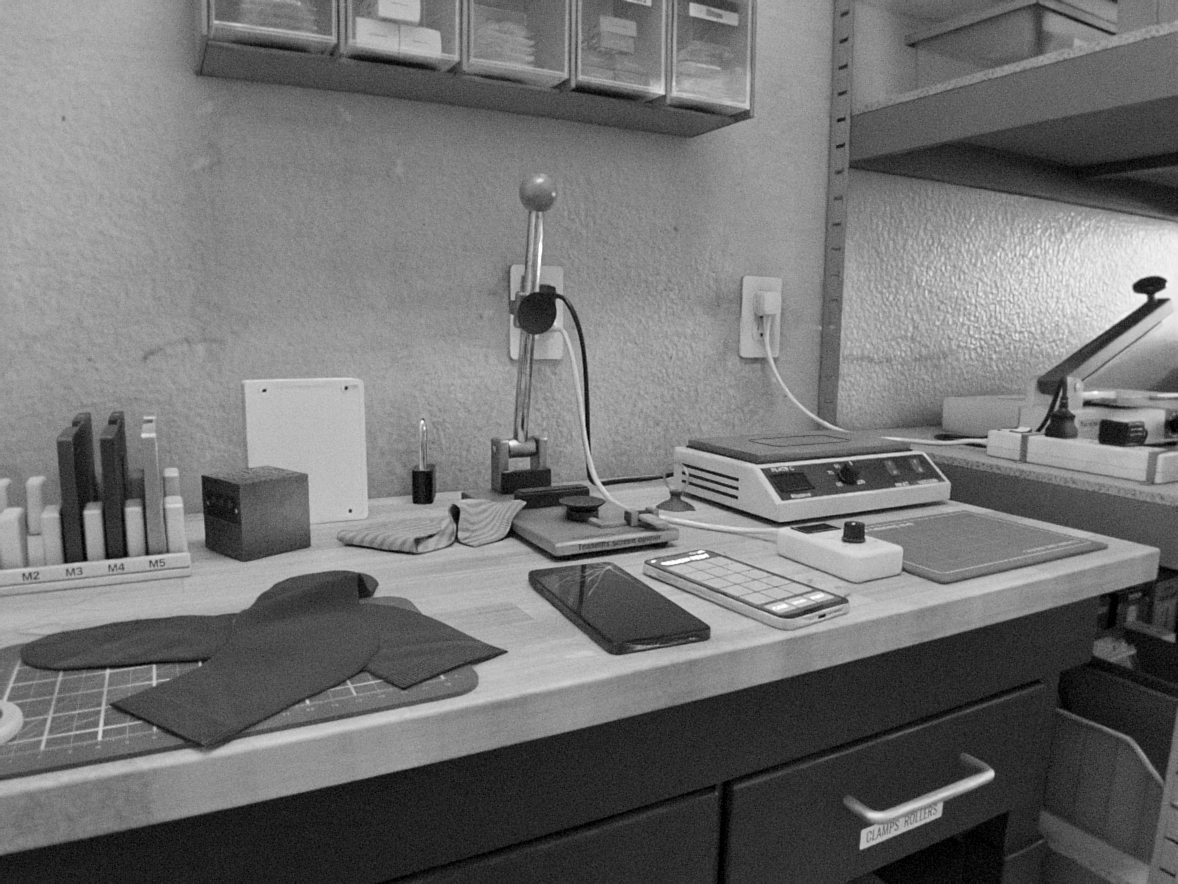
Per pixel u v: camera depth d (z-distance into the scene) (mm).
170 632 523
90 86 783
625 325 1104
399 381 972
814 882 641
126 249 820
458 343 999
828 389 1256
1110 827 942
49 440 810
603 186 1061
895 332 1343
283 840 439
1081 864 924
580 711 484
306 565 698
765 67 1153
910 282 1344
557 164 1027
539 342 1044
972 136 1009
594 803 532
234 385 887
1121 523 871
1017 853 821
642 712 506
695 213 1131
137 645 499
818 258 1245
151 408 851
